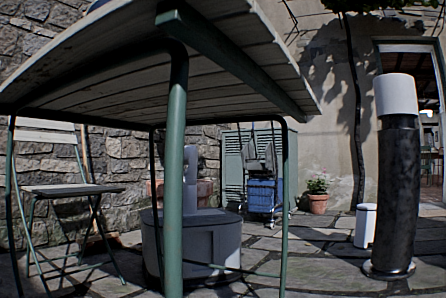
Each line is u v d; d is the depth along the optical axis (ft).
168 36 0.927
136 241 5.836
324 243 5.578
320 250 5.121
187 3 0.695
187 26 0.702
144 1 0.666
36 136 3.317
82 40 0.860
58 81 1.212
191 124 2.917
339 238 5.835
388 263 3.274
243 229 7.286
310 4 9.910
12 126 1.611
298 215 9.003
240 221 3.996
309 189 10.085
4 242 3.583
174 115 0.821
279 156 9.333
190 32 0.739
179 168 0.816
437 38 7.241
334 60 9.611
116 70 1.258
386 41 8.759
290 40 10.508
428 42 7.710
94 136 5.897
